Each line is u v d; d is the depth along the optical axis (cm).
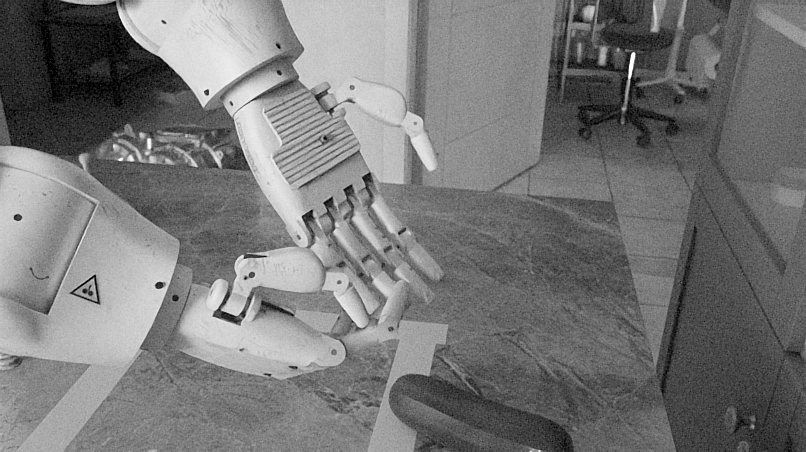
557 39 485.9
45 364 63.8
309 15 223.8
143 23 49.9
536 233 90.2
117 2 50.7
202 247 84.4
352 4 220.4
